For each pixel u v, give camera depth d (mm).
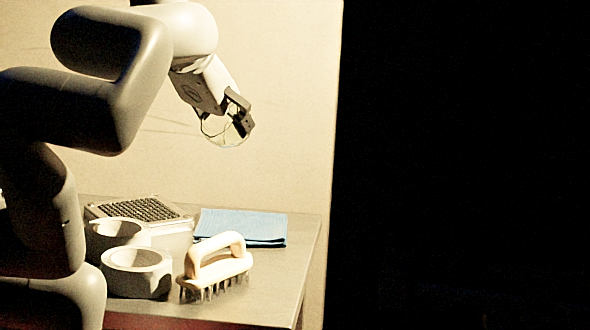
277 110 2371
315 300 2474
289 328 1925
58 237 1528
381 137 968
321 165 2393
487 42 925
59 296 1622
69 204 1509
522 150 945
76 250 1567
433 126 956
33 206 1480
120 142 1452
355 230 994
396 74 952
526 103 935
